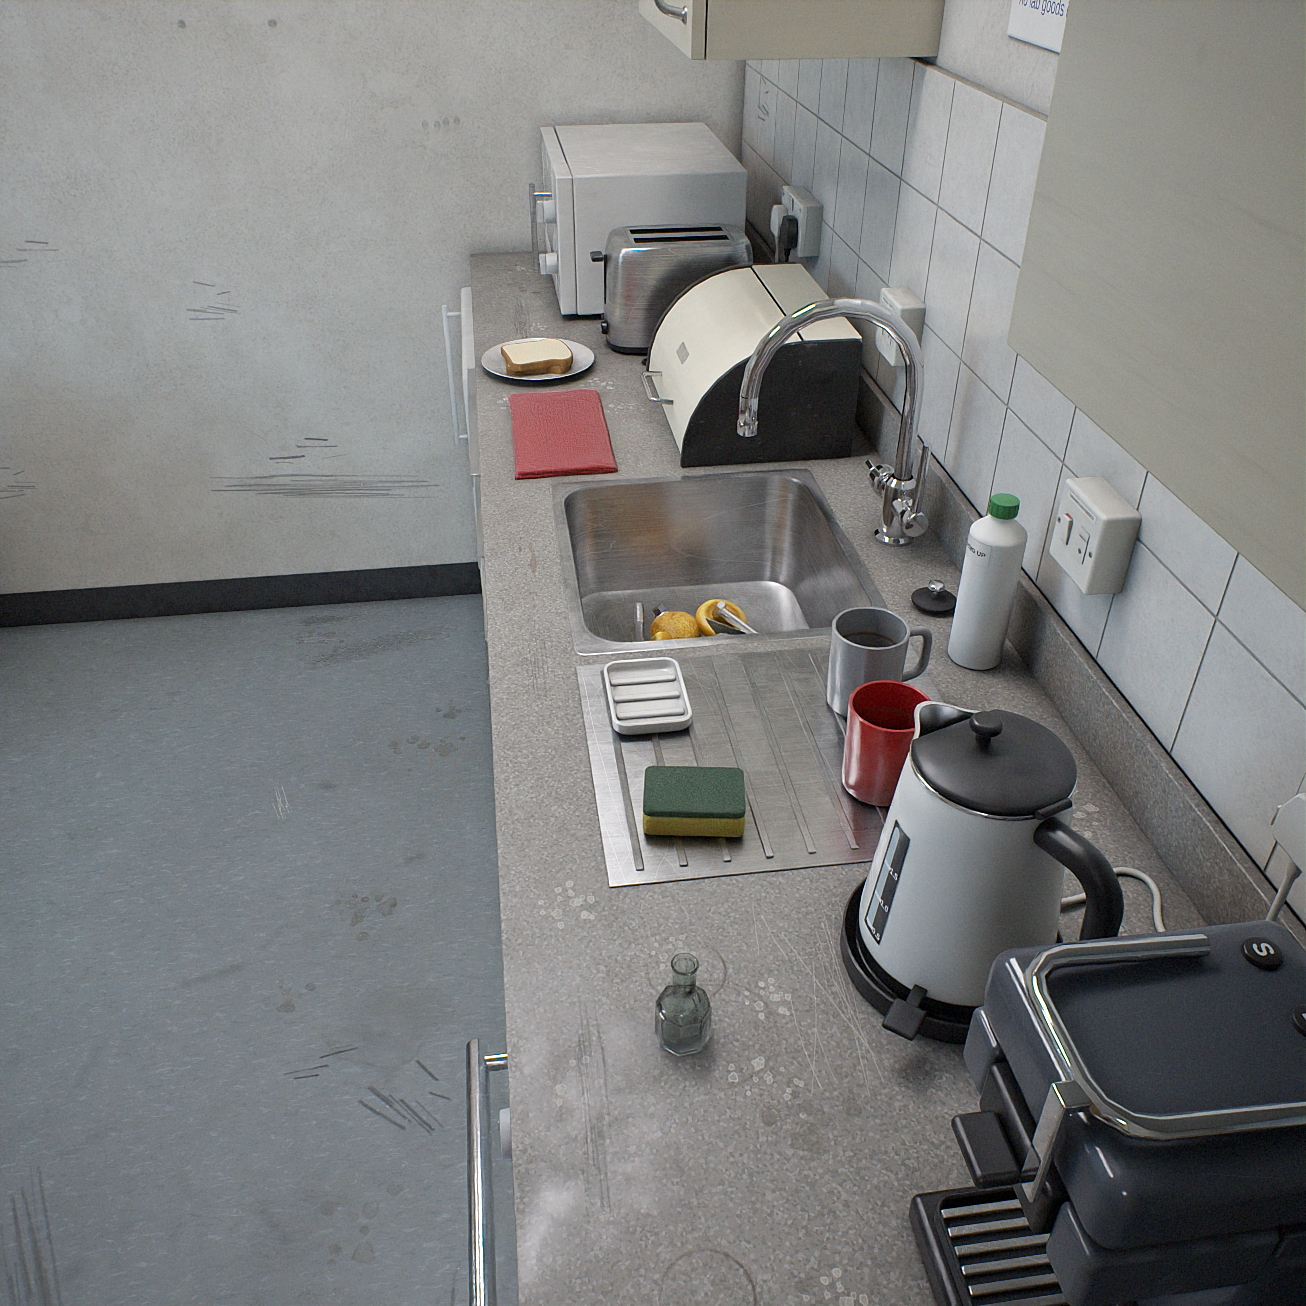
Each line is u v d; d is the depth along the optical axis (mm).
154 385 2698
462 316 2472
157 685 2794
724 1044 896
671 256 2007
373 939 2148
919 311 1563
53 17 2262
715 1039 899
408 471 2909
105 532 2889
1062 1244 564
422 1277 1642
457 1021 1999
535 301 2348
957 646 1300
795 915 1004
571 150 2266
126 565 2948
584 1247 766
